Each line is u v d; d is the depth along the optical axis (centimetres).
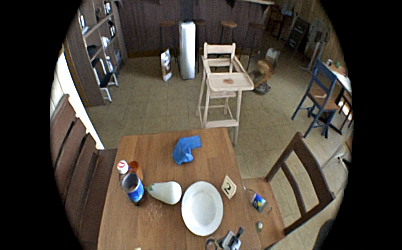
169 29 299.1
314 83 301.6
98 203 85.2
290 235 117.2
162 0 264.6
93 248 68.3
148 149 77.9
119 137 176.9
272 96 252.7
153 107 216.0
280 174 156.6
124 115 202.1
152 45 312.1
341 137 198.1
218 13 295.3
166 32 301.6
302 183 149.8
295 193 76.5
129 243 50.2
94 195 88.0
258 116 216.3
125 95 231.5
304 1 384.3
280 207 133.6
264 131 197.3
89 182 93.0
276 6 490.1
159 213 58.3
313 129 205.6
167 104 222.2
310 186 147.4
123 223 54.3
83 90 192.4
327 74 146.4
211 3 281.9
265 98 247.2
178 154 75.2
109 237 50.3
